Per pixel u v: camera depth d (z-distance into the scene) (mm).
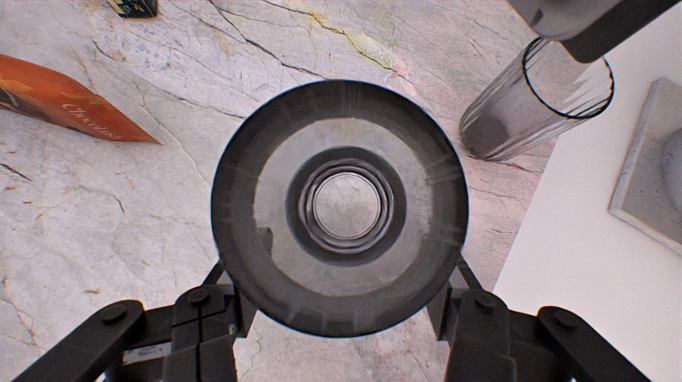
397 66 297
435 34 311
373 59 296
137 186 244
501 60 313
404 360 235
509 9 330
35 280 221
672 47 347
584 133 306
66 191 237
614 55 334
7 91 187
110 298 223
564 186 289
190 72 272
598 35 107
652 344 262
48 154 243
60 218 232
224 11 291
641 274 276
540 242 273
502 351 66
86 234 232
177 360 56
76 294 221
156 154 252
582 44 111
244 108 270
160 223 239
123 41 273
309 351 229
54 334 214
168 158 252
